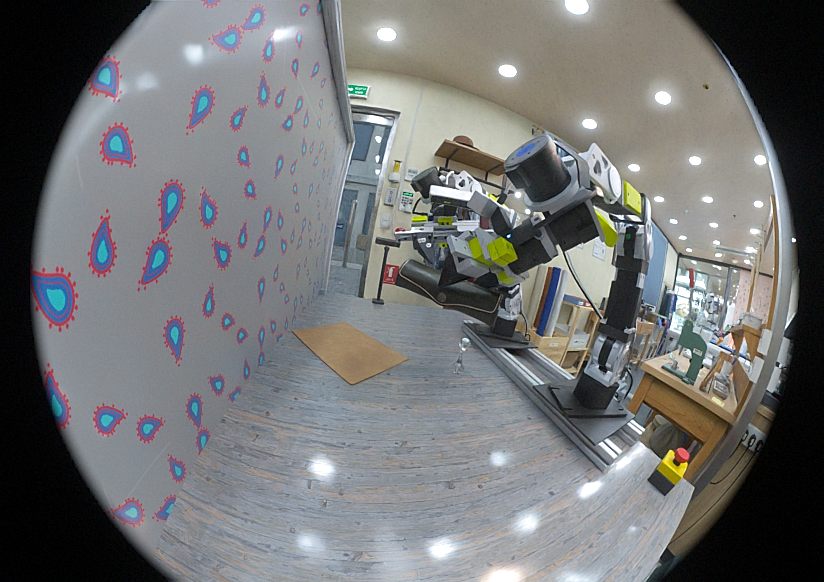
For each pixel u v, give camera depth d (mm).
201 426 163
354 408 364
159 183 92
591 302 408
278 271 476
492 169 1639
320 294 1027
